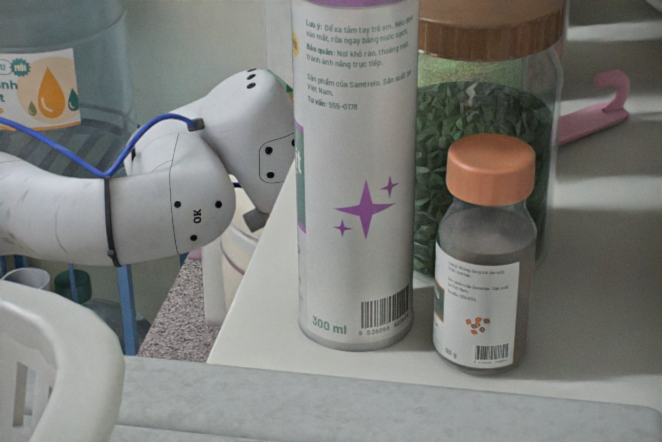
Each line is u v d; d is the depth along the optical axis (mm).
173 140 1097
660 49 927
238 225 1524
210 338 1711
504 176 559
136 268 2563
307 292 624
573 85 878
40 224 1049
